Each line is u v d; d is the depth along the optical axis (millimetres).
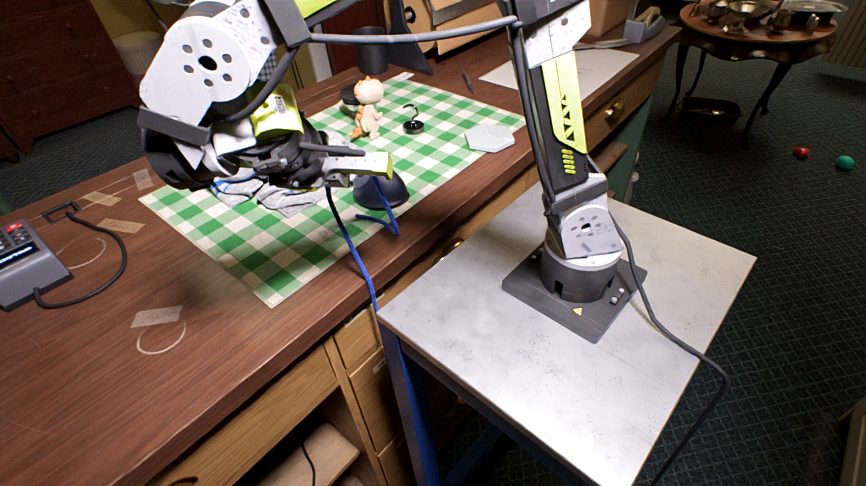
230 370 549
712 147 2635
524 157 890
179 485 548
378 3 2491
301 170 423
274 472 950
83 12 2788
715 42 2358
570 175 438
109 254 714
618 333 545
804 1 2429
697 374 1562
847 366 1566
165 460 496
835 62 3241
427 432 809
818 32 2275
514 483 1324
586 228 496
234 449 607
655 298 583
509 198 962
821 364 1575
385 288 731
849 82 3188
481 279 619
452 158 885
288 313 611
